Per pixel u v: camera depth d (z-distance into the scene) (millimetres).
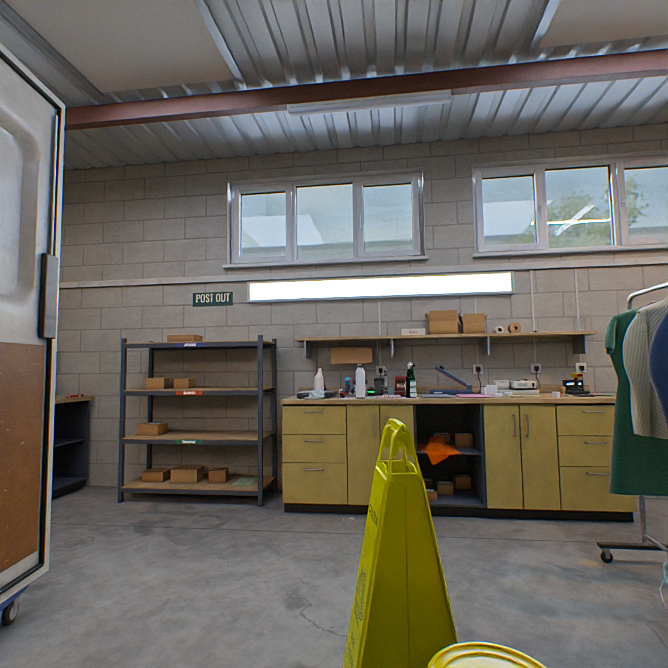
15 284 1153
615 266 3837
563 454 3161
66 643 1821
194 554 2684
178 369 4288
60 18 2617
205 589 2254
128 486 3767
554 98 3488
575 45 2943
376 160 4189
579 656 1695
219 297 4286
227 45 2870
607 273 3840
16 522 1099
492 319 3939
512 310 3921
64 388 4431
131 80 3184
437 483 3547
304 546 2782
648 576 2326
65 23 2655
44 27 2684
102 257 4486
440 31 2775
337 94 3190
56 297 1250
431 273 4041
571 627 1883
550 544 2760
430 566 1369
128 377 4351
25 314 1147
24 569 1130
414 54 2976
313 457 3393
